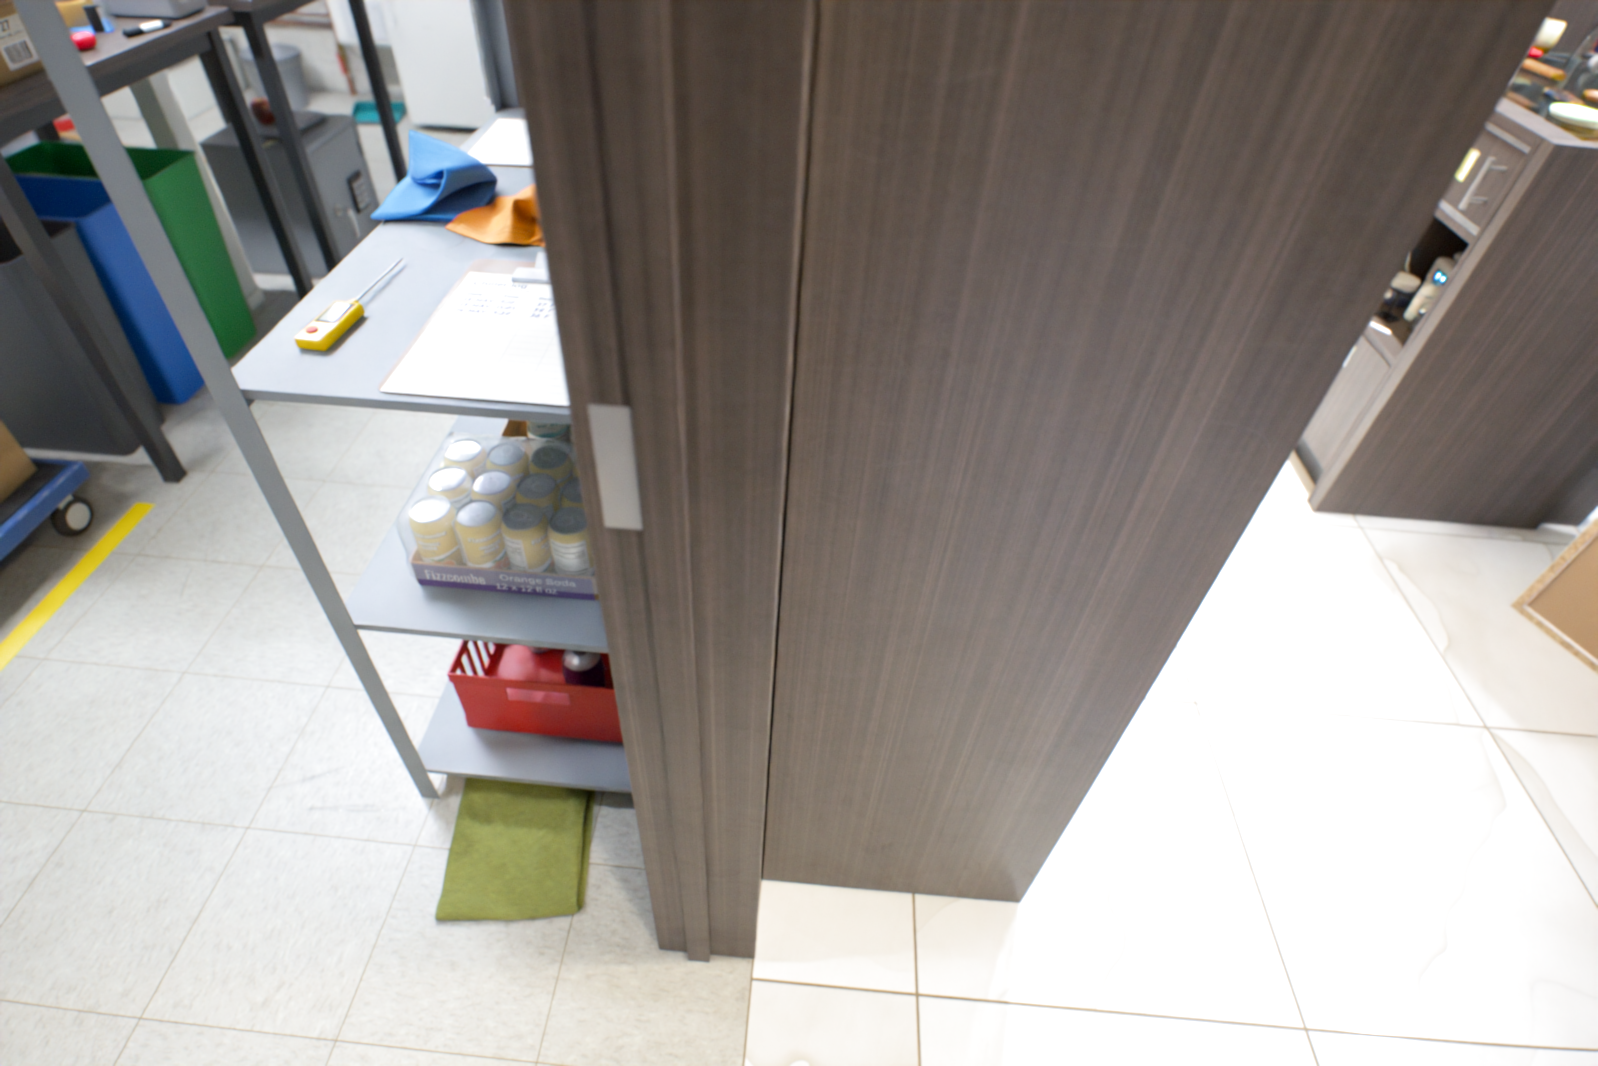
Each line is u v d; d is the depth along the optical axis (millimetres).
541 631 1166
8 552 1724
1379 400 1969
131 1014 1224
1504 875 1479
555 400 887
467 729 1496
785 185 470
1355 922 1407
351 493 2086
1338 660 1829
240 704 1624
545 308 1028
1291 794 1582
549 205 489
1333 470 2123
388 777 1527
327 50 4231
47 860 1384
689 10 413
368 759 1551
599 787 1429
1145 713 1705
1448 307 1775
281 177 2643
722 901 1174
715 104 443
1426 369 1881
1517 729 1714
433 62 3748
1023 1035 1261
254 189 2677
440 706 1529
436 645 1753
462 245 1152
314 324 956
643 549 686
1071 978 1324
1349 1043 1270
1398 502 2150
